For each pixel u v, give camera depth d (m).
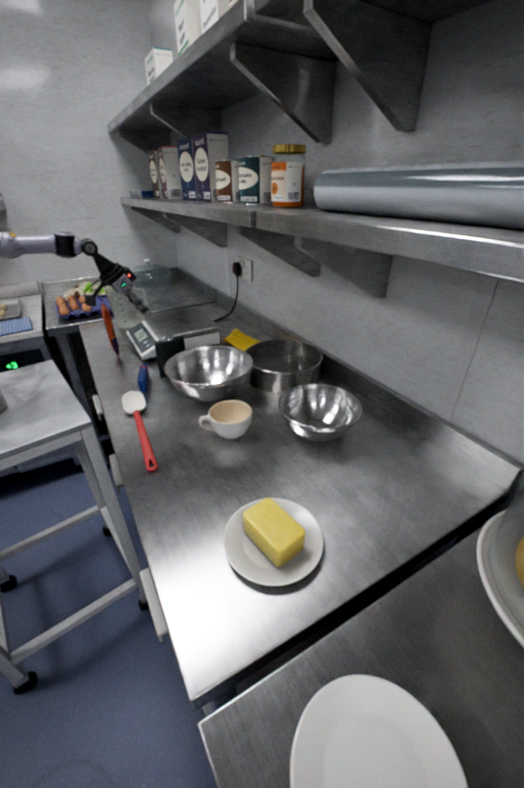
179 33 1.046
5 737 1.012
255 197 0.937
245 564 0.543
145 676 1.155
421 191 0.496
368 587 0.525
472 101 0.577
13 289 1.901
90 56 1.635
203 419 0.815
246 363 1.021
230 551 0.558
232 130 1.273
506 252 0.339
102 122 1.777
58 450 1.823
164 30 1.549
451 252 0.388
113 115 1.785
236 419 0.875
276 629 0.473
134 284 2.145
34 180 1.751
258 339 1.367
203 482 0.711
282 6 0.541
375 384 0.940
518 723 0.382
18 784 0.927
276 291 1.306
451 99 0.605
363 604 1.052
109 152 1.851
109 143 1.832
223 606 0.500
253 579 0.516
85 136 1.770
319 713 0.364
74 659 1.195
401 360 0.869
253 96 1.106
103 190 1.918
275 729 0.382
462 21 0.555
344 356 1.060
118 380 1.084
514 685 0.413
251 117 1.147
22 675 1.064
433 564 0.553
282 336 1.309
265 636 0.466
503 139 0.554
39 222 1.842
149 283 2.164
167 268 2.267
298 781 0.317
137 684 1.135
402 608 0.495
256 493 0.685
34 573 1.467
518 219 0.407
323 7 0.501
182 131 1.278
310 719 0.358
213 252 1.733
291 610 0.495
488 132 0.570
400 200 0.531
